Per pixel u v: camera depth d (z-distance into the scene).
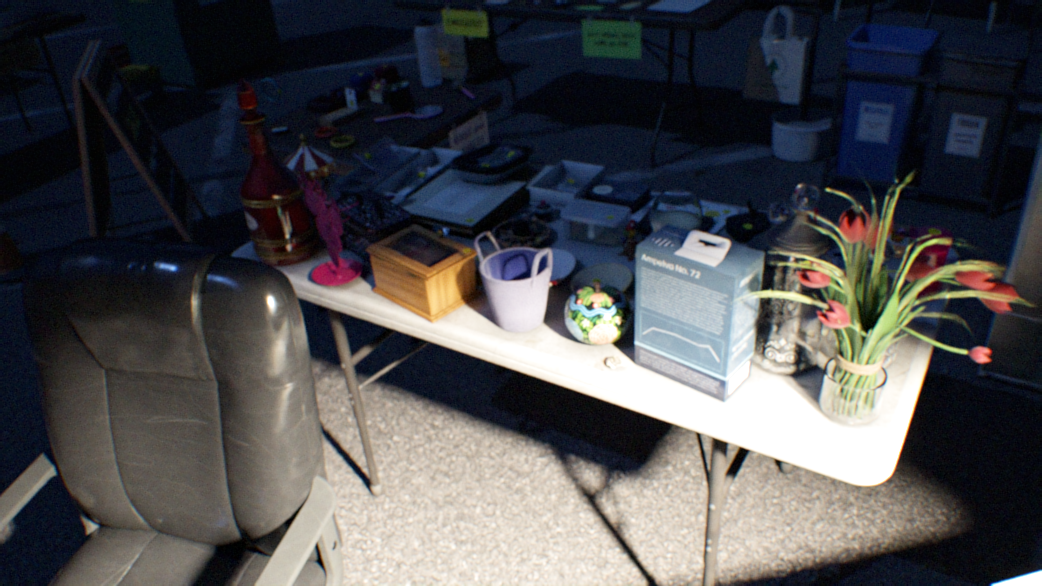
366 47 6.316
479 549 2.043
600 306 1.436
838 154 3.522
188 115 5.218
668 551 1.992
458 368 2.692
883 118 3.325
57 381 1.329
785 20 6.001
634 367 1.432
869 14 3.536
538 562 1.994
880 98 3.290
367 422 2.495
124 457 1.372
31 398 2.744
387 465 2.326
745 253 1.251
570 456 2.296
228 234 3.697
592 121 4.566
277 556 1.209
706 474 1.645
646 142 4.236
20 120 5.483
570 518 2.104
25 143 5.049
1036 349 2.287
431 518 2.143
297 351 1.223
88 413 1.345
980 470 2.128
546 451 2.321
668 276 1.285
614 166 4.010
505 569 1.985
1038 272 2.181
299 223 1.826
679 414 1.352
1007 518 1.984
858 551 1.947
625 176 3.897
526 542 2.049
